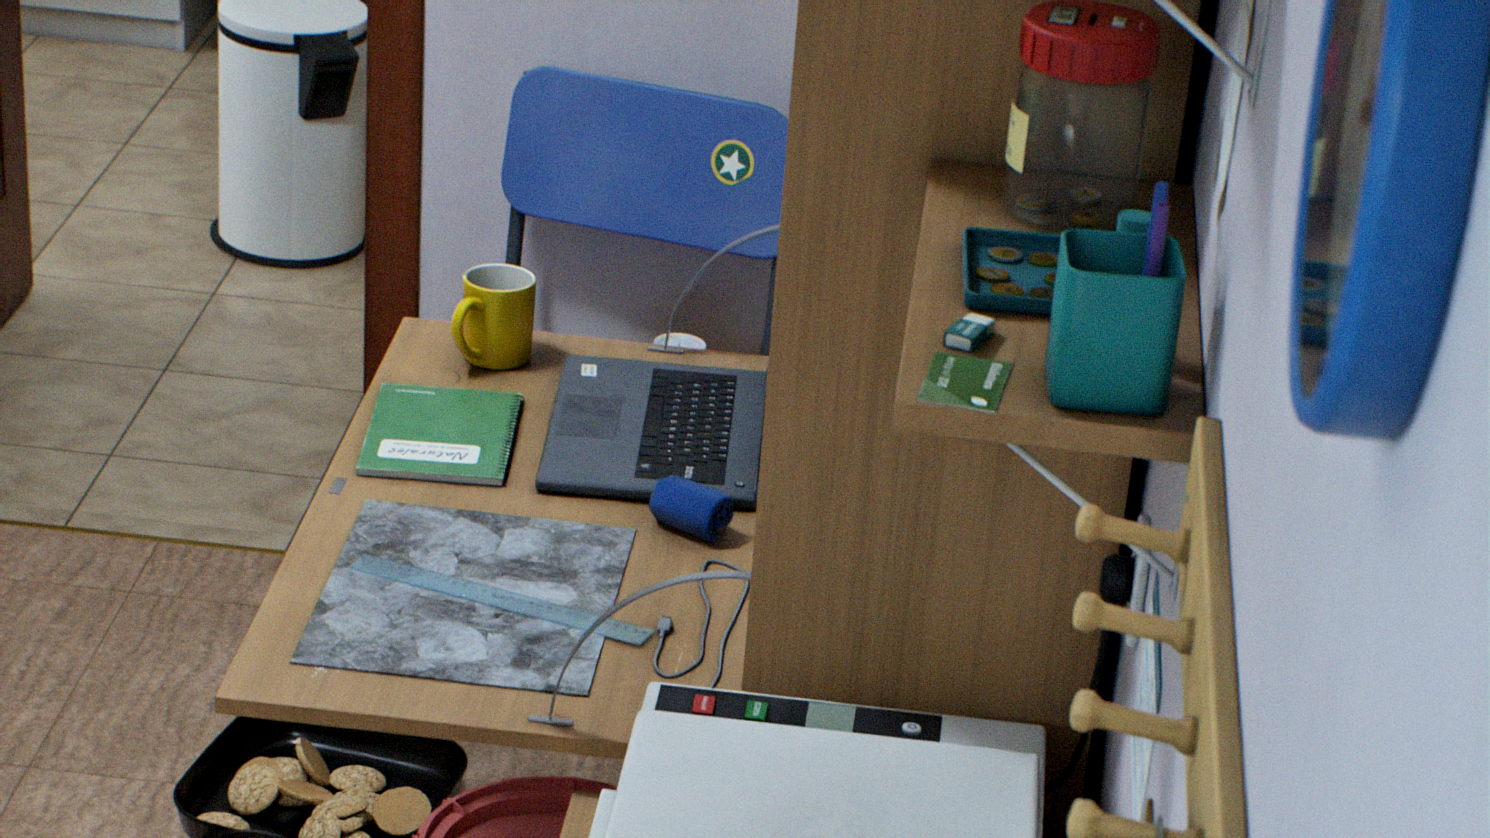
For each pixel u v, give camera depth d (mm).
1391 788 1160
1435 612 1106
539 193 4263
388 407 3409
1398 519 1219
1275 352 1755
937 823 2558
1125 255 2171
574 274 4410
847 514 2725
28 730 4260
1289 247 1744
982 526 2719
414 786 4089
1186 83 2503
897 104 2534
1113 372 2133
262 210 5620
